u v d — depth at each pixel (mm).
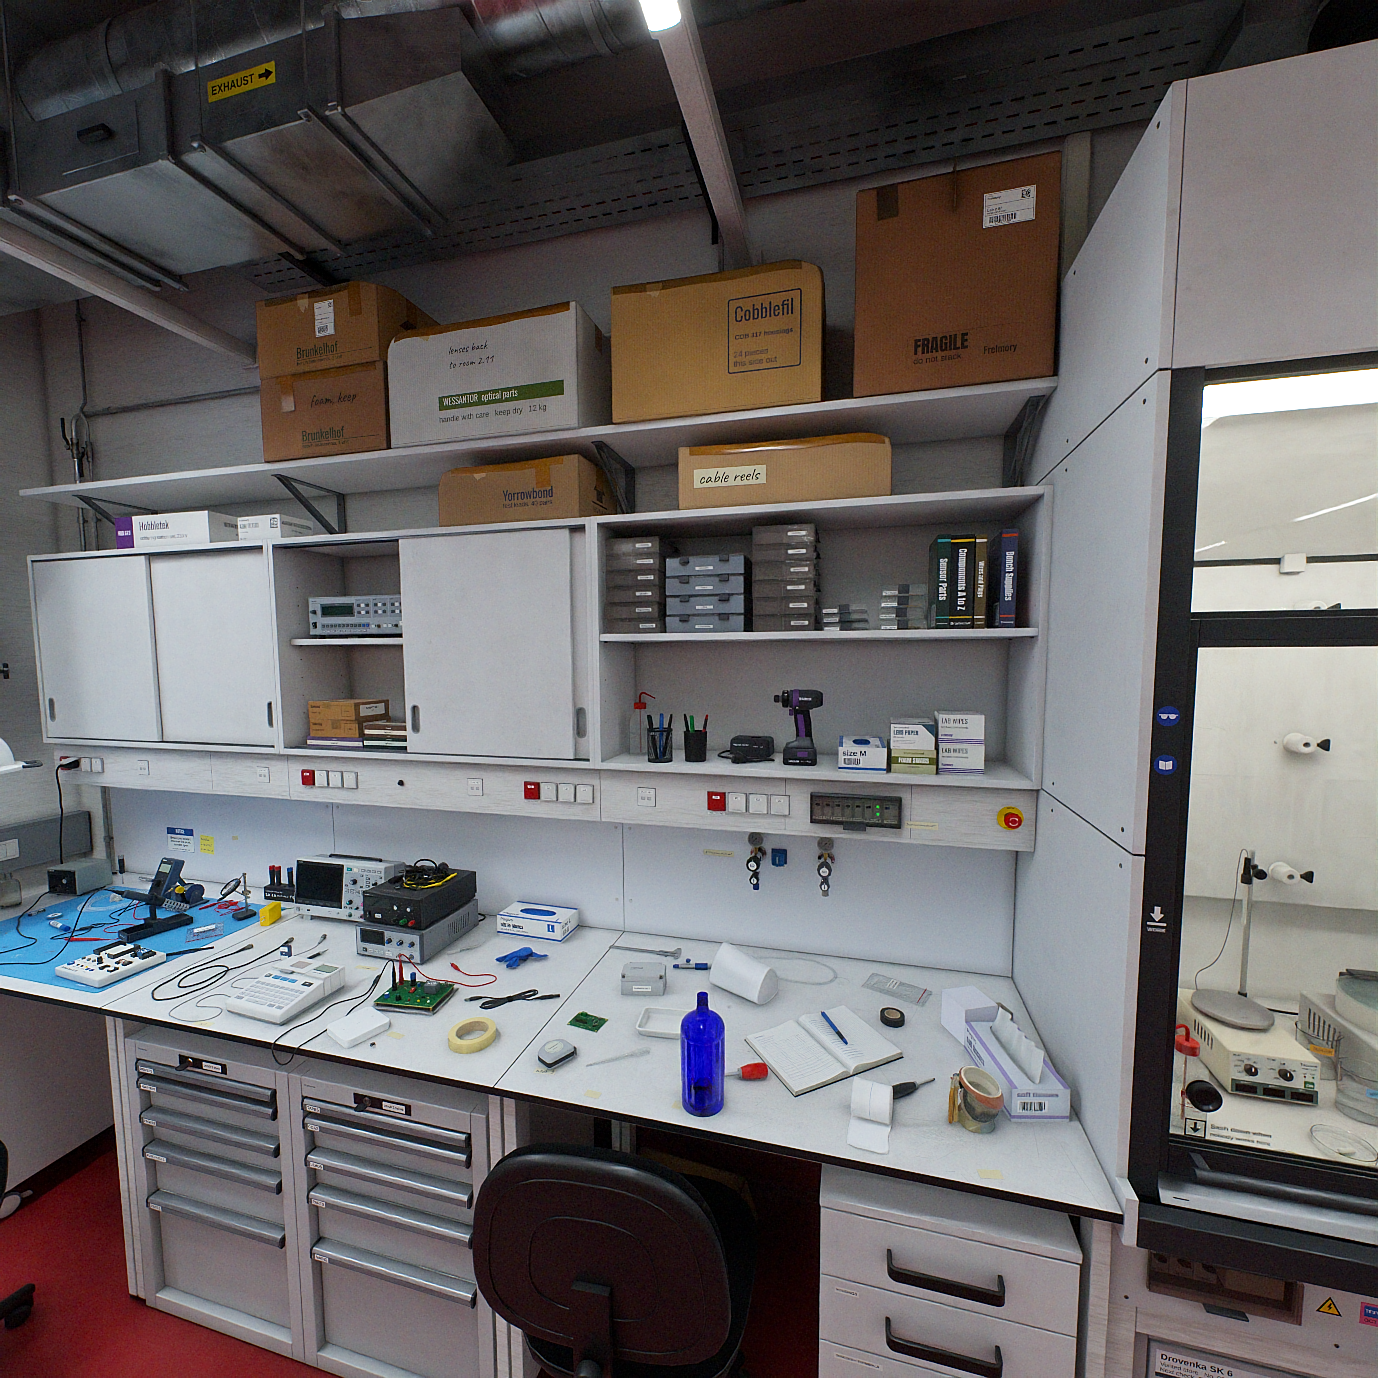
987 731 1832
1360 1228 983
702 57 1243
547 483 1815
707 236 1957
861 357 1548
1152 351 979
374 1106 1466
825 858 1836
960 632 1548
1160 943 1027
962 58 1434
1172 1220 1016
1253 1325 1035
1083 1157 1144
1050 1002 1431
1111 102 1550
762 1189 2114
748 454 1660
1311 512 1393
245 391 2441
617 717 1951
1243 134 912
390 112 1401
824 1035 1481
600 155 1707
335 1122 1509
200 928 2102
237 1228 1612
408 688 1998
